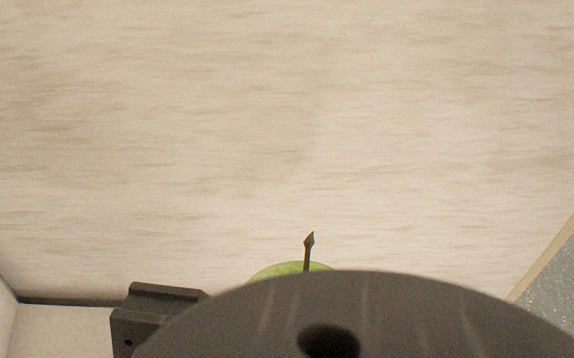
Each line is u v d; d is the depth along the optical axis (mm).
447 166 351
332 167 365
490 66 276
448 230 414
